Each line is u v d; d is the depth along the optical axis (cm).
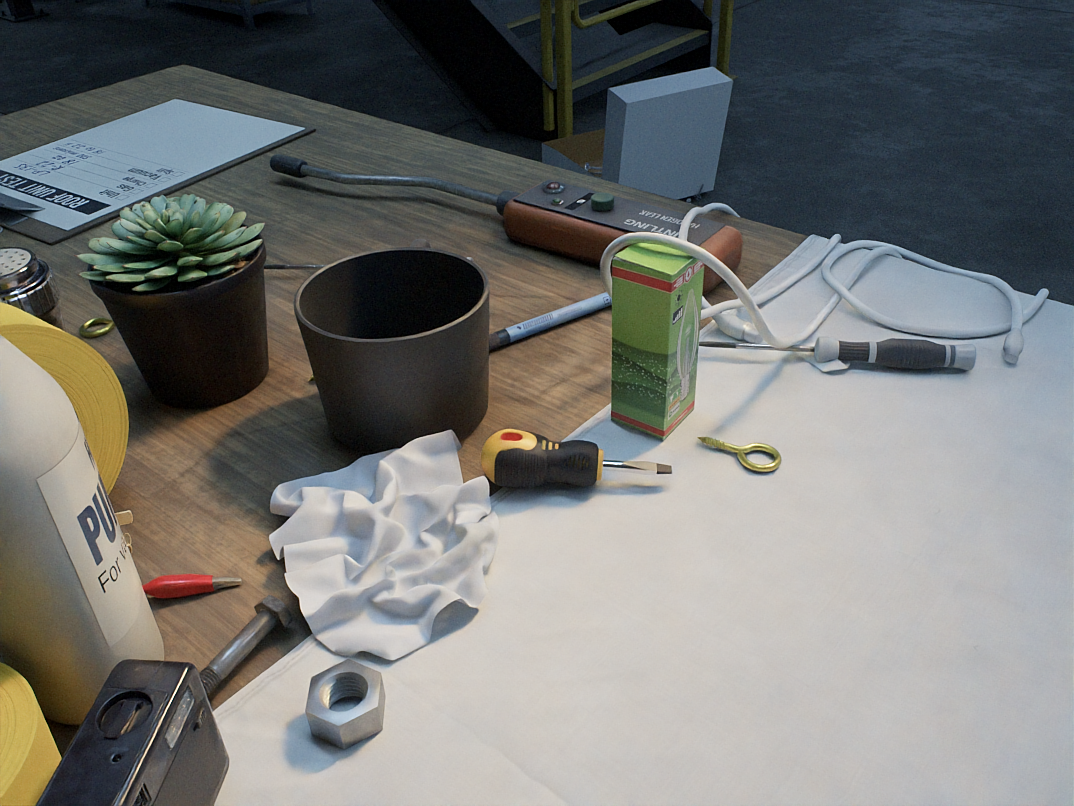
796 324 66.7
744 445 55.8
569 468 51.8
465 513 49.8
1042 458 53.9
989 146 331.0
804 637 44.1
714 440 55.4
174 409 61.3
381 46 464.9
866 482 52.8
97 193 90.0
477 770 39.0
